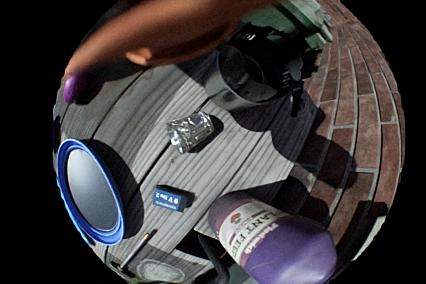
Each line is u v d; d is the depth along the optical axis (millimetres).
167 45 58
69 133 104
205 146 211
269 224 119
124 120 162
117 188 146
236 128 232
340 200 161
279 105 273
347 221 120
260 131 251
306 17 217
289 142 282
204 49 76
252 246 103
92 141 135
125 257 126
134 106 168
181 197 177
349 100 268
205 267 198
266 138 257
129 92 164
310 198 219
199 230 201
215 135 218
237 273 164
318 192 214
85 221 93
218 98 194
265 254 87
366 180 133
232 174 228
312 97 431
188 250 202
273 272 66
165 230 177
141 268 135
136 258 139
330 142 264
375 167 127
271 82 209
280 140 271
